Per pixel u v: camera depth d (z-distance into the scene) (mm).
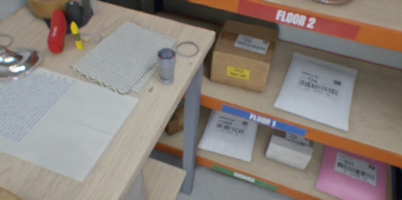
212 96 1171
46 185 556
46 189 551
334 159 1473
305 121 1114
